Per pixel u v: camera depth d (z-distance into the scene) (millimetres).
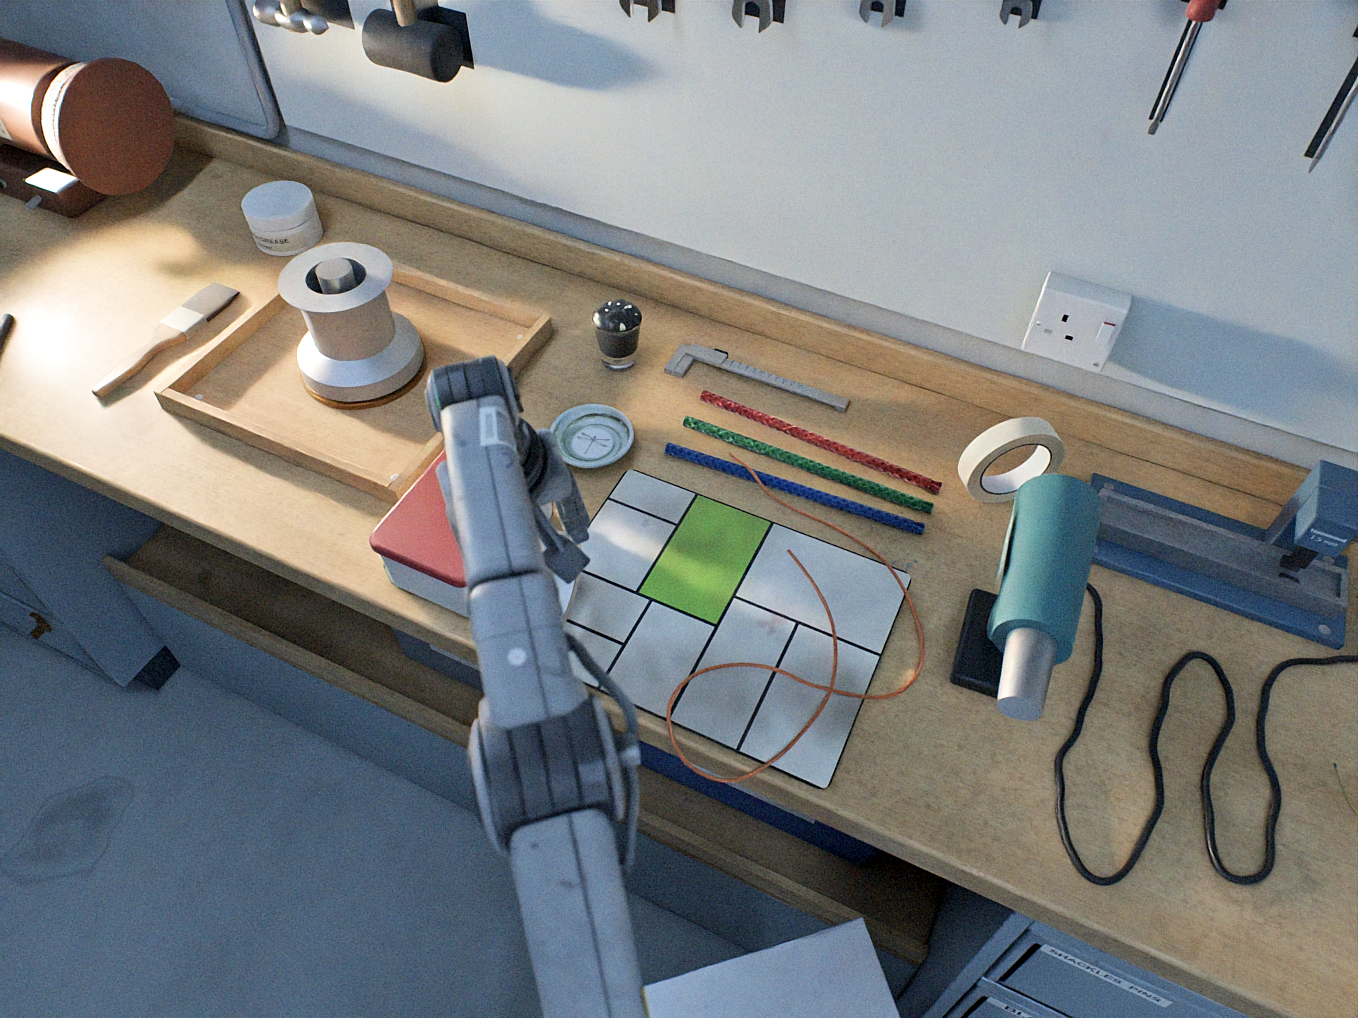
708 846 1370
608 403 1169
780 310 1210
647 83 1064
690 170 1120
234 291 1270
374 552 1021
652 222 1199
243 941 1611
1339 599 965
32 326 1232
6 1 1470
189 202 1410
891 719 912
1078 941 829
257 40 1301
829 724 903
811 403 1177
